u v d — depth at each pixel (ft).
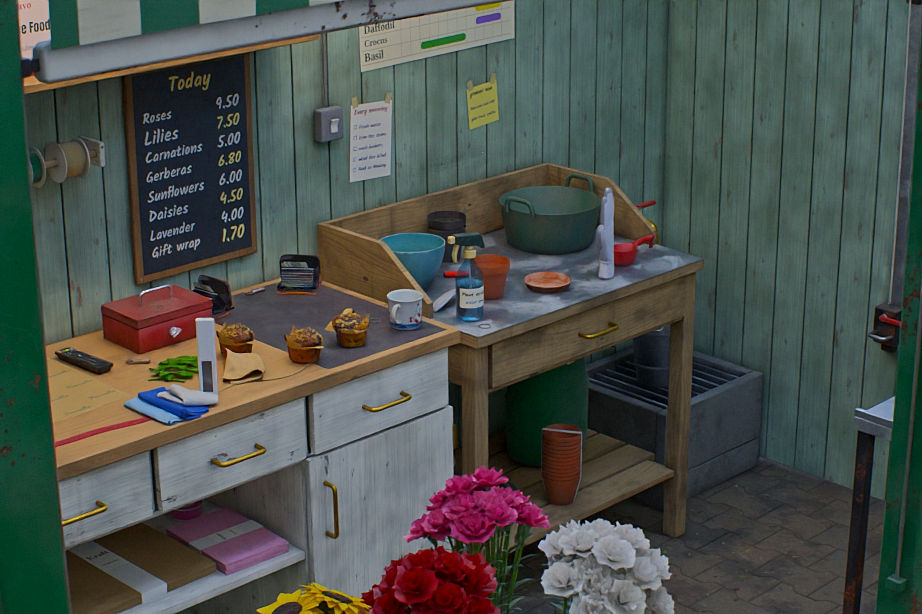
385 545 14.192
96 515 12.064
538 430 16.810
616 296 15.531
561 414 16.903
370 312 14.545
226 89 14.467
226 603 14.729
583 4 17.370
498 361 14.692
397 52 15.772
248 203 14.918
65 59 4.243
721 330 18.818
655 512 17.734
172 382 13.111
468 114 16.590
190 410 12.489
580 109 17.704
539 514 9.393
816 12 16.963
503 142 17.027
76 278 13.924
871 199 17.020
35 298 4.302
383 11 4.933
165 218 14.340
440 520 9.187
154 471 12.476
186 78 14.155
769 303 18.255
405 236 15.730
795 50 17.254
